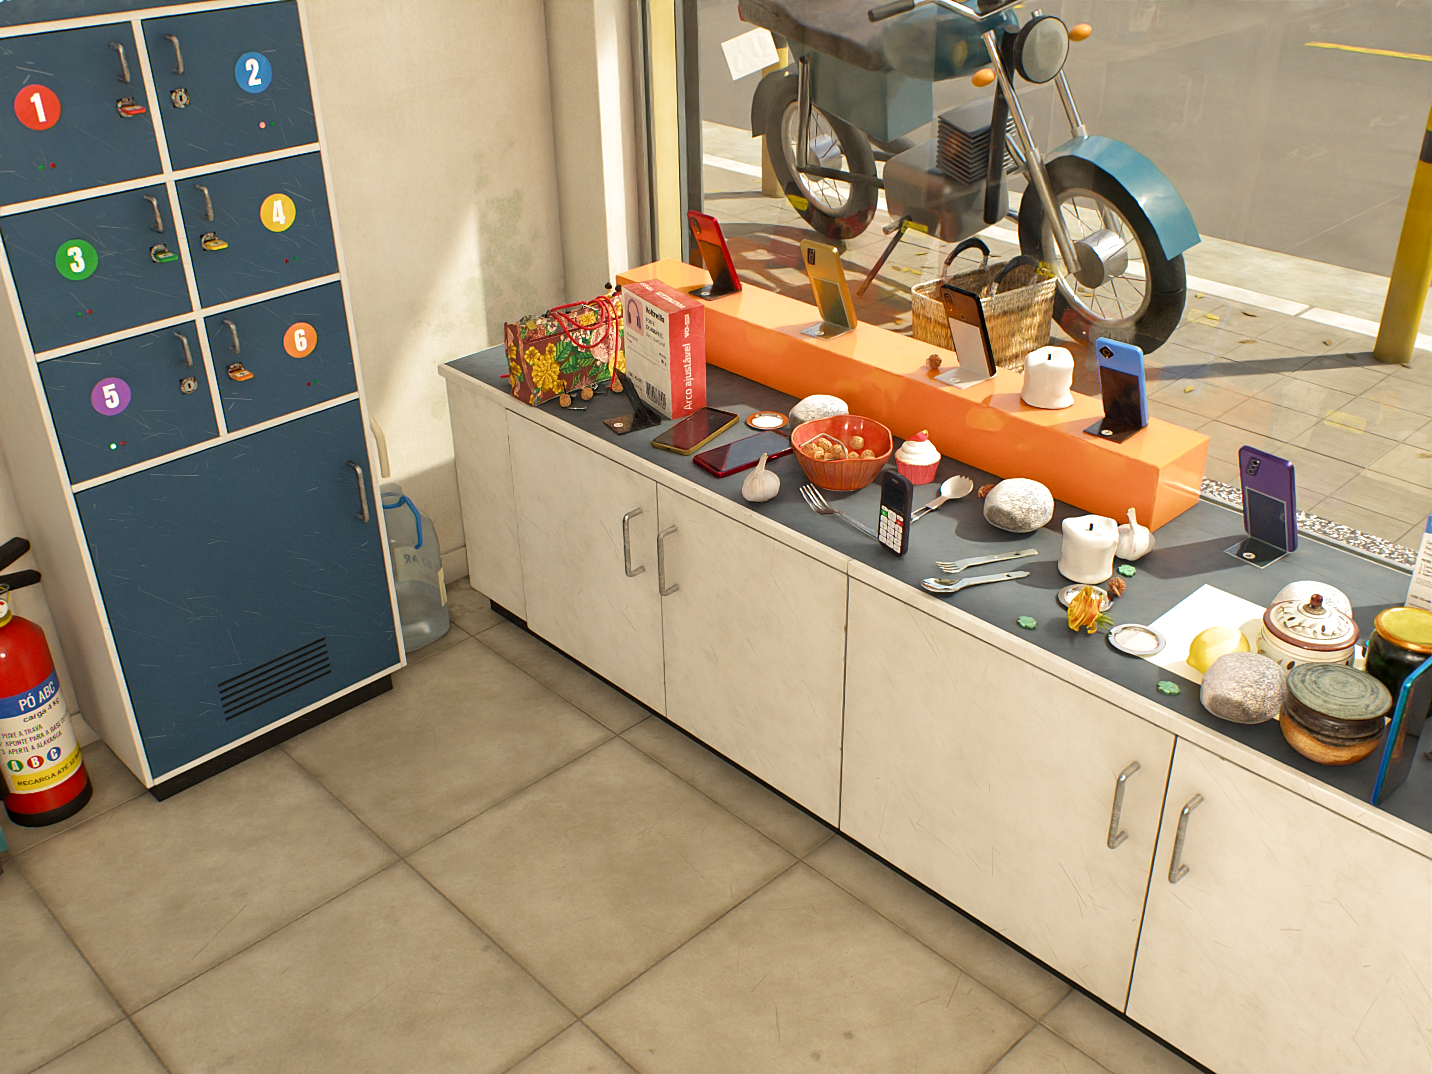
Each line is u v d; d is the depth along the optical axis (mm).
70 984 1986
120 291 1952
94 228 1896
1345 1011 1553
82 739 2460
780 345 2358
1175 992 1736
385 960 2017
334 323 2209
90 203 1881
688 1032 1894
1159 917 1710
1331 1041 1583
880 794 2030
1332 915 1520
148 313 1991
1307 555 1892
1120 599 1802
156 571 2142
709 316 2467
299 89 2032
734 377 2461
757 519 2009
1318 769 1498
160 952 2037
